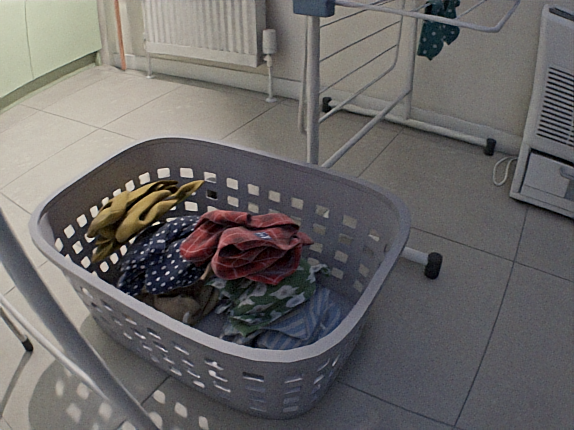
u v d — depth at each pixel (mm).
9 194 1200
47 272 937
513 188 1114
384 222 758
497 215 1093
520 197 1114
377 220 772
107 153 1374
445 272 936
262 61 1597
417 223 1072
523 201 1135
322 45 1512
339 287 884
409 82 1358
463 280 914
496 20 1160
